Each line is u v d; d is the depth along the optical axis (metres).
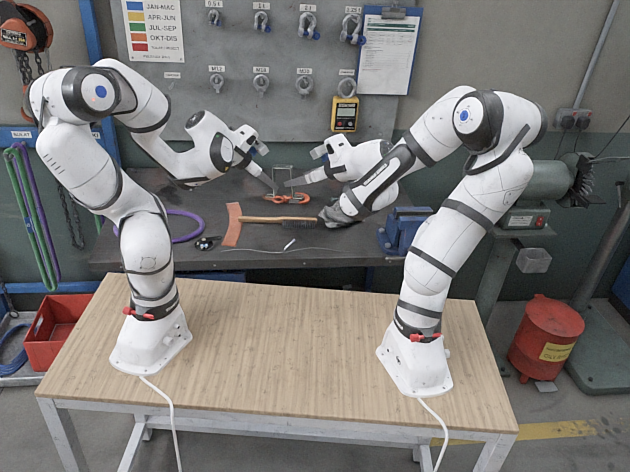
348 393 1.198
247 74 1.896
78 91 0.895
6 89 1.859
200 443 1.985
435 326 1.211
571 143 2.267
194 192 1.952
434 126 1.062
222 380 1.207
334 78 1.942
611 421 2.190
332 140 1.317
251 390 1.188
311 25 1.768
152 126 1.103
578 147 2.284
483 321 2.284
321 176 1.368
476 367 1.290
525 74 2.051
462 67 2.004
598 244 2.650
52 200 2.146
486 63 2.005
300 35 1.773
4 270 2.328
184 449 1.959
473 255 2.597
